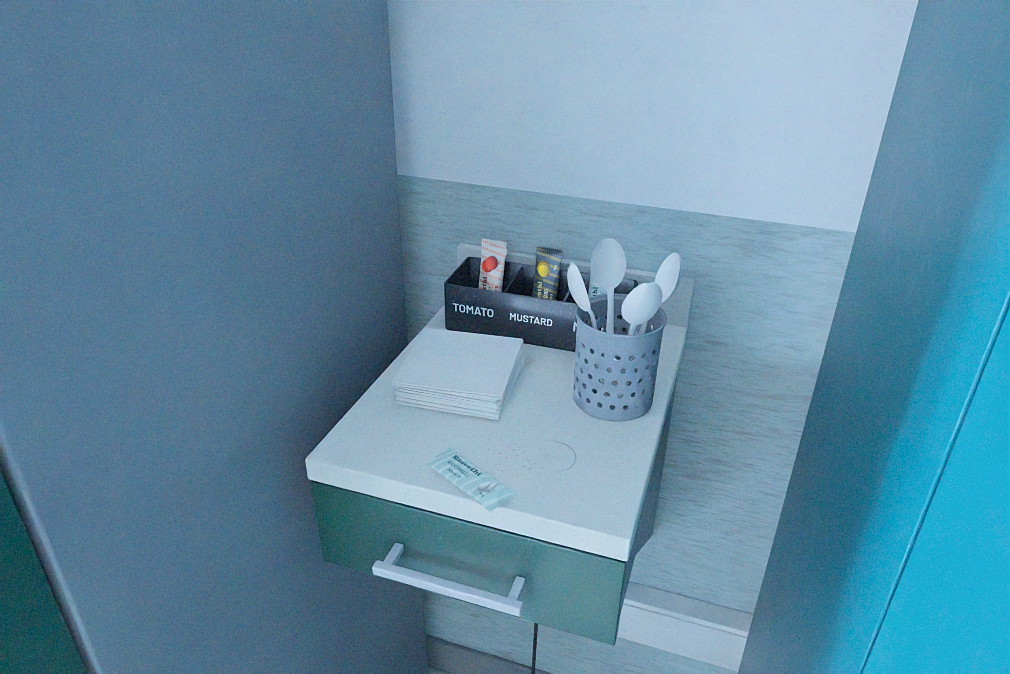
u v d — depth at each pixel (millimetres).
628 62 881
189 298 629
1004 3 440
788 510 977
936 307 465
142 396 597
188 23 574
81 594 572
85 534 565
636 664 1382
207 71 602
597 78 902
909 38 729
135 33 528
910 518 439
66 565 553
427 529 748
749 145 881
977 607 320
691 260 973
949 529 371
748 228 929
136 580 628
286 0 683
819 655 621
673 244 970
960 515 360
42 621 546
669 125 901
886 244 657
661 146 916
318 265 816
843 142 847
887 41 786
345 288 882
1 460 497
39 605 541
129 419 588
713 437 1091
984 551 324
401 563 787
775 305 965
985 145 427
